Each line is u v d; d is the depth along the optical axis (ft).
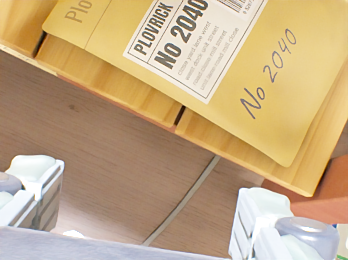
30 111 2.862
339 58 1.985
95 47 1.896
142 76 1.905
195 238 2.843
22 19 1.940
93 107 2.883
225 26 1.838
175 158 2.879
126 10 1.869
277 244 0.469
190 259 0.186
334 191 1.804
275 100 1.887
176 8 1.847
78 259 0.174
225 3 1.838
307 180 1.938
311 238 0.493
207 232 2.850
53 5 1.952
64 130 2.862
